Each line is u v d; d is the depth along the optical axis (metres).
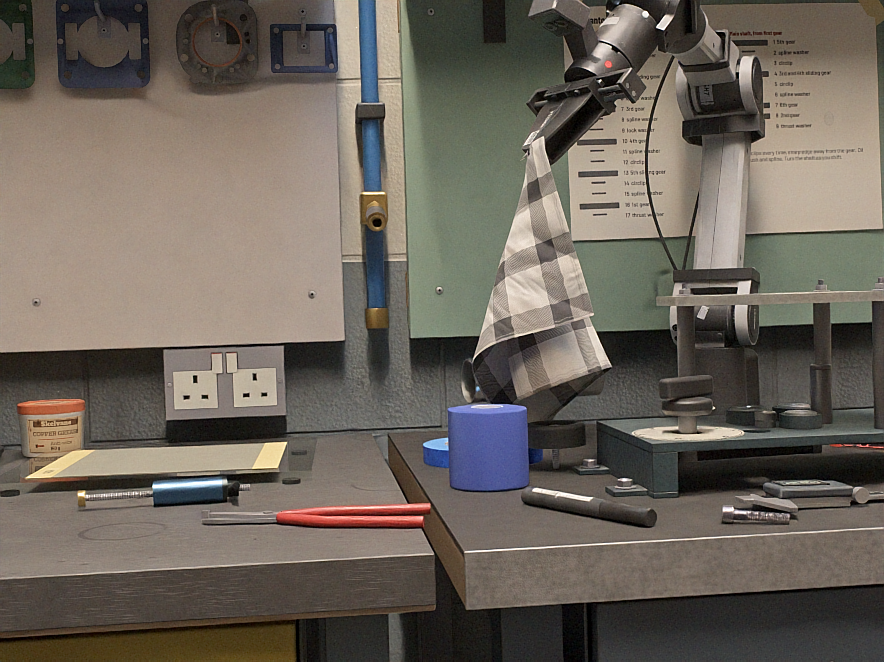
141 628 0.749
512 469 1.003
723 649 0.813
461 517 0.890
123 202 1.393
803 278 1.500
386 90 1.463
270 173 1.413
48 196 1.382
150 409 1.436
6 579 0.735
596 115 1.091
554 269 1.054
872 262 1.511
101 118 1.387
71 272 1.387
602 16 1.456
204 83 1.401
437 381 1.480
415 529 0.849
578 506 0.881
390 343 1.471
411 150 1.434
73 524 0.909
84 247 1.388
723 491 0.968
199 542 0.826
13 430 1.417
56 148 1.382
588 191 1.460
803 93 1.490
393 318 1.471
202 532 0.862
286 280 1.419
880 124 1.508
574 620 0.848
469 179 1.443
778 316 1.497
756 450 0.991
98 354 1.427
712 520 0.849
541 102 1.162
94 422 1.429
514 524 0.857
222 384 1.404
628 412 1.511
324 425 1.463
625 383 1.510
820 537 0.801
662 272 1.476
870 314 1.512
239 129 1.407
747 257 1.490
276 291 1.417
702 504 0.913
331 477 1.109
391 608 0.768
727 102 1.360
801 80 1.489
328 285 1.425
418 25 1.431
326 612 0.763
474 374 1.104
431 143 1.436
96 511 0.963
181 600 0.748
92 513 0.955
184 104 1.399
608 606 0.802
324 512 0.901
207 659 0.769
